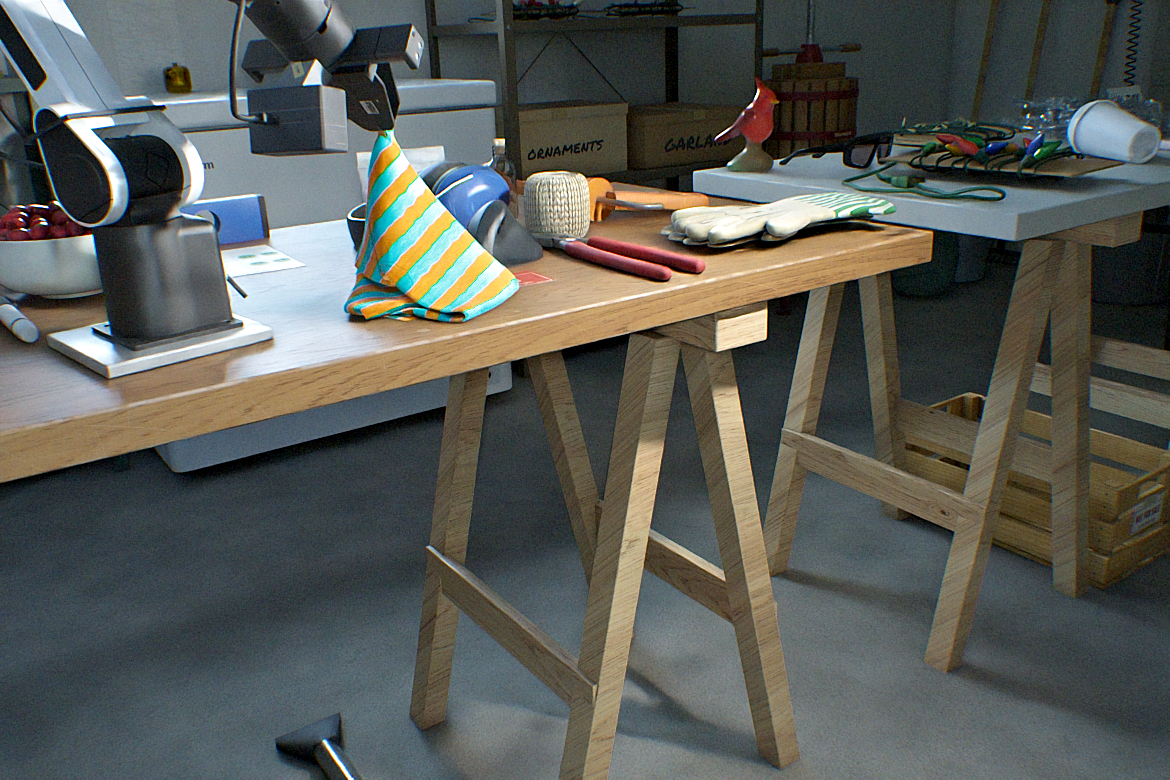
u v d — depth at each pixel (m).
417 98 2.414
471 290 0.874
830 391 2.803
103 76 0.769
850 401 2.723
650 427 1.080
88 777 1.426
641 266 0.968
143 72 2.622
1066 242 1.481
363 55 0.762
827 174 1.585
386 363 0.784
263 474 2.410
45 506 2.286
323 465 2.447
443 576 1.432
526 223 1.163
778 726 1.357
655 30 3.499
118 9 2.552
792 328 3.396
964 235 3.853
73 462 0.671
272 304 0.928
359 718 1.528
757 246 1.089
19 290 0.952
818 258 1.033
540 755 1.434
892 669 1.592
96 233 0.763
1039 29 3.967
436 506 1.449
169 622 1.804
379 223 0.863
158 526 2.168
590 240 1.086
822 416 2.627
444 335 0.810
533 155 2.922
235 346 0.794
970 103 4.396
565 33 3.299
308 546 2.056
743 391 2.829
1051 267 1.445
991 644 1.646
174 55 2.653
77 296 0.983
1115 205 1.334
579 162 3.003
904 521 2.060
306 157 2.303
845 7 3.983
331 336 0.819
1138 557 1.825
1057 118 2.007
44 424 0.655
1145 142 1.545
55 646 1.745
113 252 0.760
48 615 1.842
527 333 0.852
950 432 1.865
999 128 1.886
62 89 0.739
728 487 1.178
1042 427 2.055
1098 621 1.696
